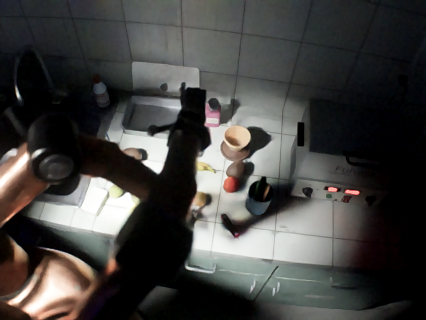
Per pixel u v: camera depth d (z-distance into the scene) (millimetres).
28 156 615
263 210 1227
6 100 1494
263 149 1397
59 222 1213
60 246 1501
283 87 1390
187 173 566
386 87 1294
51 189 1488
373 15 1055
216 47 1276
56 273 820
